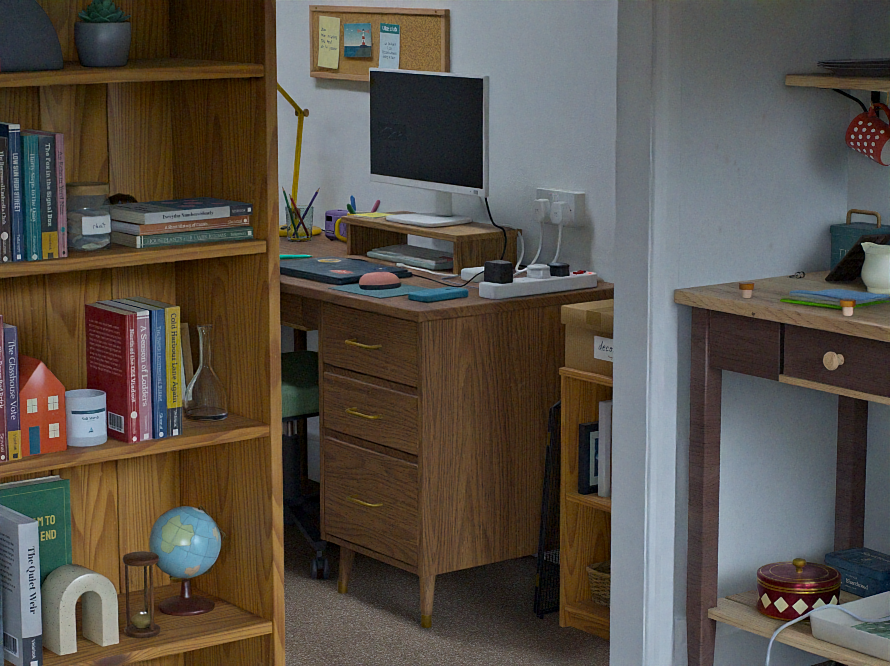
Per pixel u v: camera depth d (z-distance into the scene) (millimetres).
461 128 5365
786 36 4428
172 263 3598
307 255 5596
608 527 5008
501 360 4956
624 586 4444
